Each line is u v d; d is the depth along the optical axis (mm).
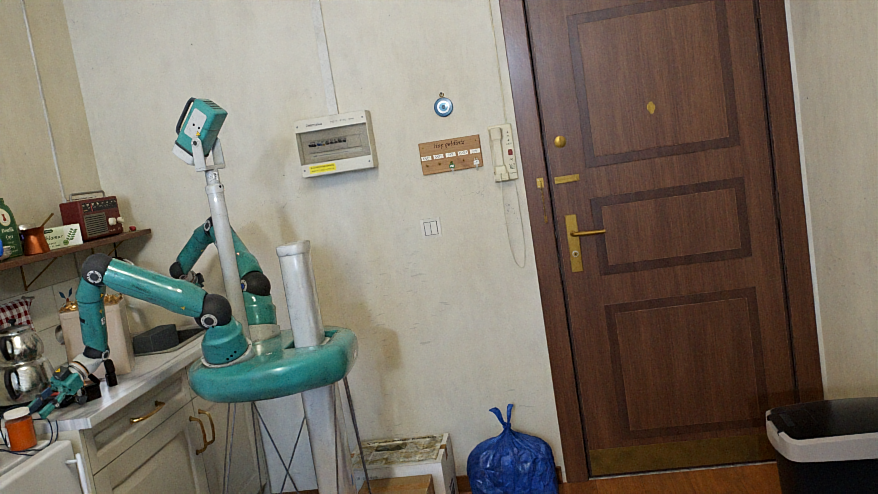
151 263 3424
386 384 3366
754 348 3150
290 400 3431
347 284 3327
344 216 3289
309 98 3239
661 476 3243
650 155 3098
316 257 3328
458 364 3315
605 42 3059
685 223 3114
